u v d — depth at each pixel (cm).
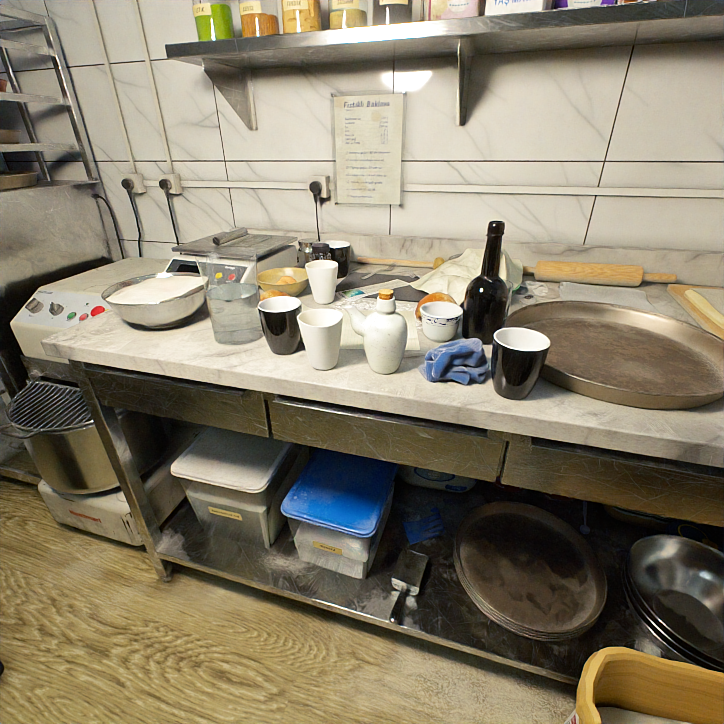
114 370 87.1
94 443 118.8
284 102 127.0
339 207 137.5
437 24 86.1
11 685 108.0
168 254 167.1
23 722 101.1
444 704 103.4
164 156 147.2
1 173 151.5
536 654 98.0
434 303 87.1
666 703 74.7
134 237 168.1
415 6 106.7
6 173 151.7
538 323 92.4
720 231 110.3
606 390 63.0
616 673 73.2
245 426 85.9
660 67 98.6
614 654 71.5
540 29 82.0
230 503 116.5
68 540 147.5
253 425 85.0
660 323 86.3
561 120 109.0
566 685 106.5
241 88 124.2
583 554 117.0
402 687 106.6
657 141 105.3
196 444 122.6
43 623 122.0
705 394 59.7
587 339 84.8
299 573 117.2
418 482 142.9
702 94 98.7
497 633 102.3
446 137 118.7
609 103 104.5
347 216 138.2
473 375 69.4
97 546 145.1
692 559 107.6
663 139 104.8
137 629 120.2
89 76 141.3
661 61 98.1
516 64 106.3
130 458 109.3
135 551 143.2
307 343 71.8
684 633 97.2
